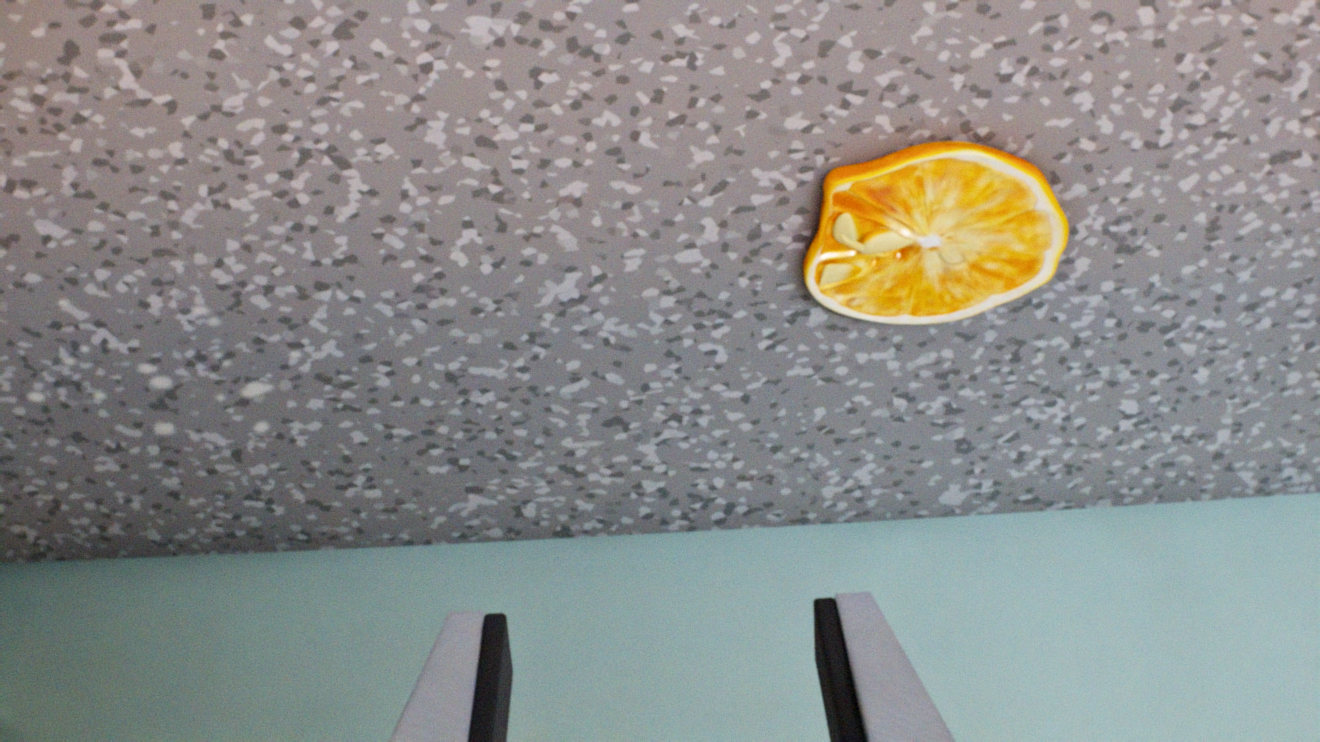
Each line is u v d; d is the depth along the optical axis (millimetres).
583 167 333
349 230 341
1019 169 335
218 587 418
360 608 415
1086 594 417
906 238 347
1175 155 341
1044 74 323
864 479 411
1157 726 391
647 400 385
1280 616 412
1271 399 400
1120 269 364
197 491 398
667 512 416
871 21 312
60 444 383
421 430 387
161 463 390
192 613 413
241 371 369
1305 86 329
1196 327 379
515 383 378
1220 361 389
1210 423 405
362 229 341
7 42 300
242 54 307
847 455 404
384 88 315
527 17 306
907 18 311
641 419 390
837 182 334
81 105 312
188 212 334
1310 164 344
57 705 394
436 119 322
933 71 321
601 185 337
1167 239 358
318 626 411
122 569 422
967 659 405
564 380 378
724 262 355
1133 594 417
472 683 166
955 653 406
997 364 384
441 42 309
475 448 393
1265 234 359
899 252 353
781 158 335
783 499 415
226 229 338
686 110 324
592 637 409
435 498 406
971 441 404
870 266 354
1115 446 409
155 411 377
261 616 413
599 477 404
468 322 363
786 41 314
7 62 304
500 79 316
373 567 423
